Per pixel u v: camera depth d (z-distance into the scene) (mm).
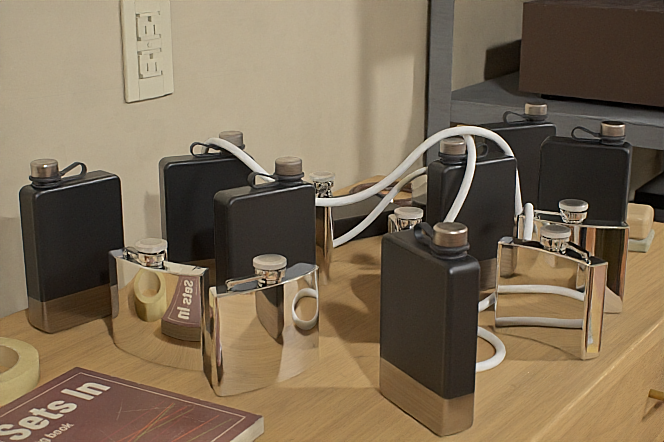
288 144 1379
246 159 1031
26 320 1008
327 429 803
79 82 1071
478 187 1043
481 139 1195
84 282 987
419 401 806
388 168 1595
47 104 1043
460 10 1696
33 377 867
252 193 925
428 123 1632
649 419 1081
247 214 924
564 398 854
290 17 1337
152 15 1129
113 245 1002
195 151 1233
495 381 883
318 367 909
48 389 836
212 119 1248
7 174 1017
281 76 1342
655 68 1480
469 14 1723
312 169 1432
